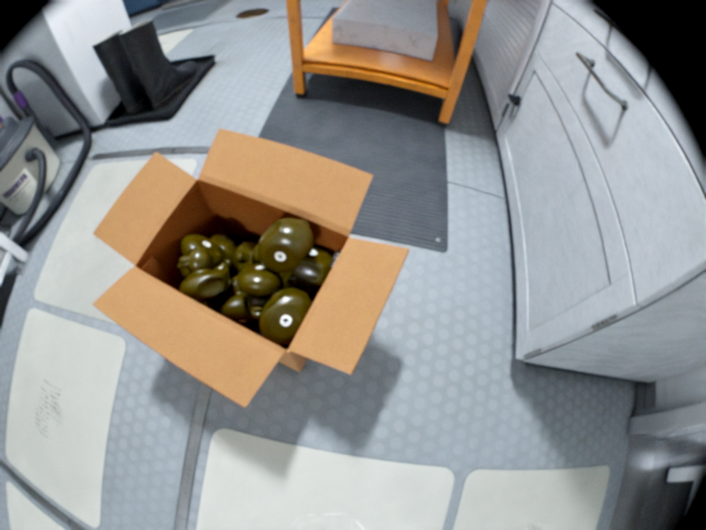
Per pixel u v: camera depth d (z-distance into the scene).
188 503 0.550
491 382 0.613
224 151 0.504
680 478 0.382
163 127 0.854
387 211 0.727
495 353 0.630
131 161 0.813
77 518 0.520
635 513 0.459
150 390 0.620
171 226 0.527
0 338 0.657
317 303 0.452
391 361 0.632
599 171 0.315
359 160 0.775
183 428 0.598
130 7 1.300
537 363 0.557
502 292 0.670
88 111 0.783
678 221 0.162
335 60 0.714
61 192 0.766
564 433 0.569
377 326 0.653
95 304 0.413
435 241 0.703
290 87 0.882
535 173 0.538
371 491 0.558
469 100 0.878
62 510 0.522
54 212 0.772
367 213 0.726
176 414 0.606
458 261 0.692
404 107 0.847
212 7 1.262
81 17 0.443
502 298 0.665
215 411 0.608
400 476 0.565
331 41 0.757
